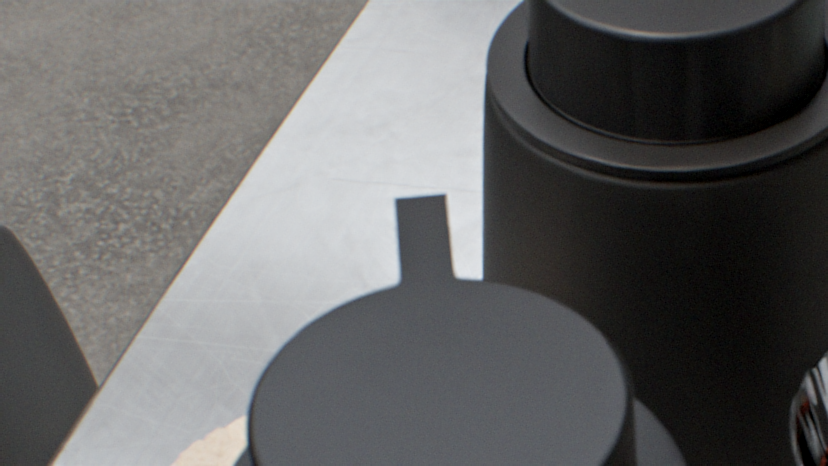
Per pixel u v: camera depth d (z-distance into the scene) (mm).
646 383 464
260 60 2140
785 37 428
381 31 664
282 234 592
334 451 334
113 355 1820
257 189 606
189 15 2202
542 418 340
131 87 2108
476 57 654
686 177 430
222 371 551
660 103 428
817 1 435
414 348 351
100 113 2077
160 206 1969
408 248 370
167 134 2050
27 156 2027
